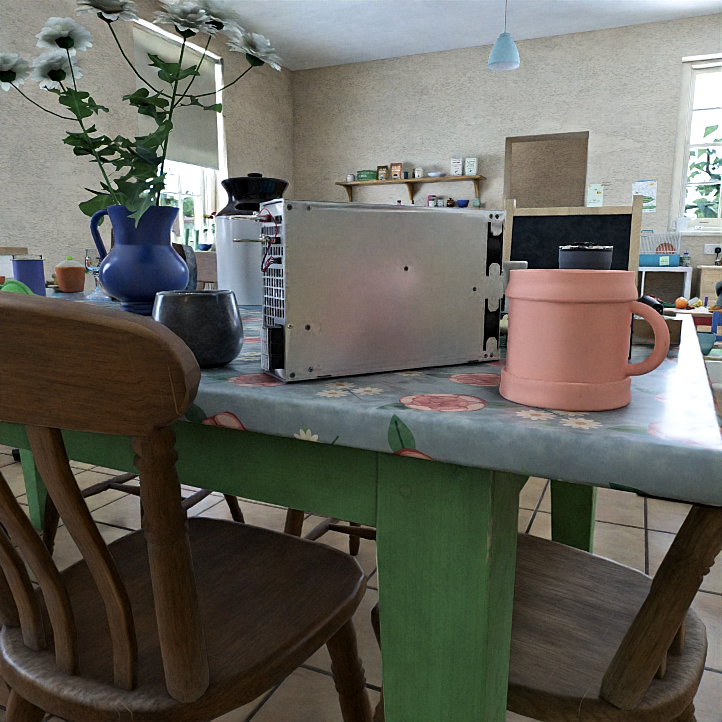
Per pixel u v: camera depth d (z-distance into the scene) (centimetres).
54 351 40.5
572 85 589.2
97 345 39.3
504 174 630.0
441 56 634.8
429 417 39.5
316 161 711.0
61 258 443.7
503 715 51.8
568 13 535.1
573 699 61.5
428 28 571.7
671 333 70.6
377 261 51.6
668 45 552.3
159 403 40.0
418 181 649.4
